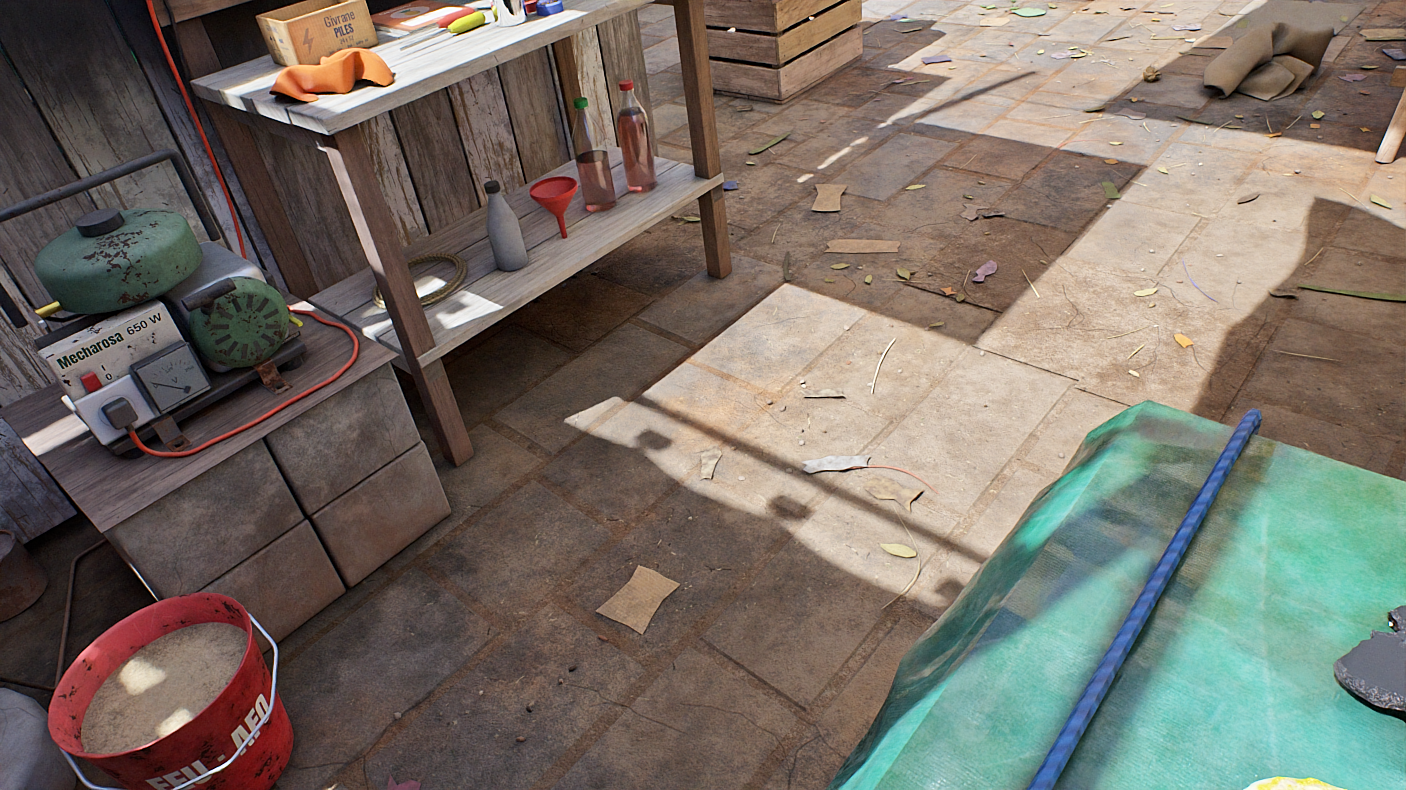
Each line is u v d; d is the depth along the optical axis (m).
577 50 2.500
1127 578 0.577
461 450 1.924
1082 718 0.492
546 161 2.547
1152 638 0.539
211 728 1.224
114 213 1.380
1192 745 0.484
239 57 1.848
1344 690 0.499
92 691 1.308
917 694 0.549
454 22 1.730
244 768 1.306
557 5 1.767
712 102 2.166
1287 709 0.494
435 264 2.072
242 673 1.259
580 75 2.538
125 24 1.681
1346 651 0.517
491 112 2.353
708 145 2.207
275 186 1.990
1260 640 0.530
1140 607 0.544
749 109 3.406
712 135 2.206
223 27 1.807
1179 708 0.502
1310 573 0.563
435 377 1.807
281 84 1.491
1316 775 0.465
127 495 1.355
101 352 1.339
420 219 2.298
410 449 1.685
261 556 1.514
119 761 1.178
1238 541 0.589
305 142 1.584
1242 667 0.517
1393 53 3.066
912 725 0.518
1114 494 0.635
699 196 2.310
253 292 1.464
